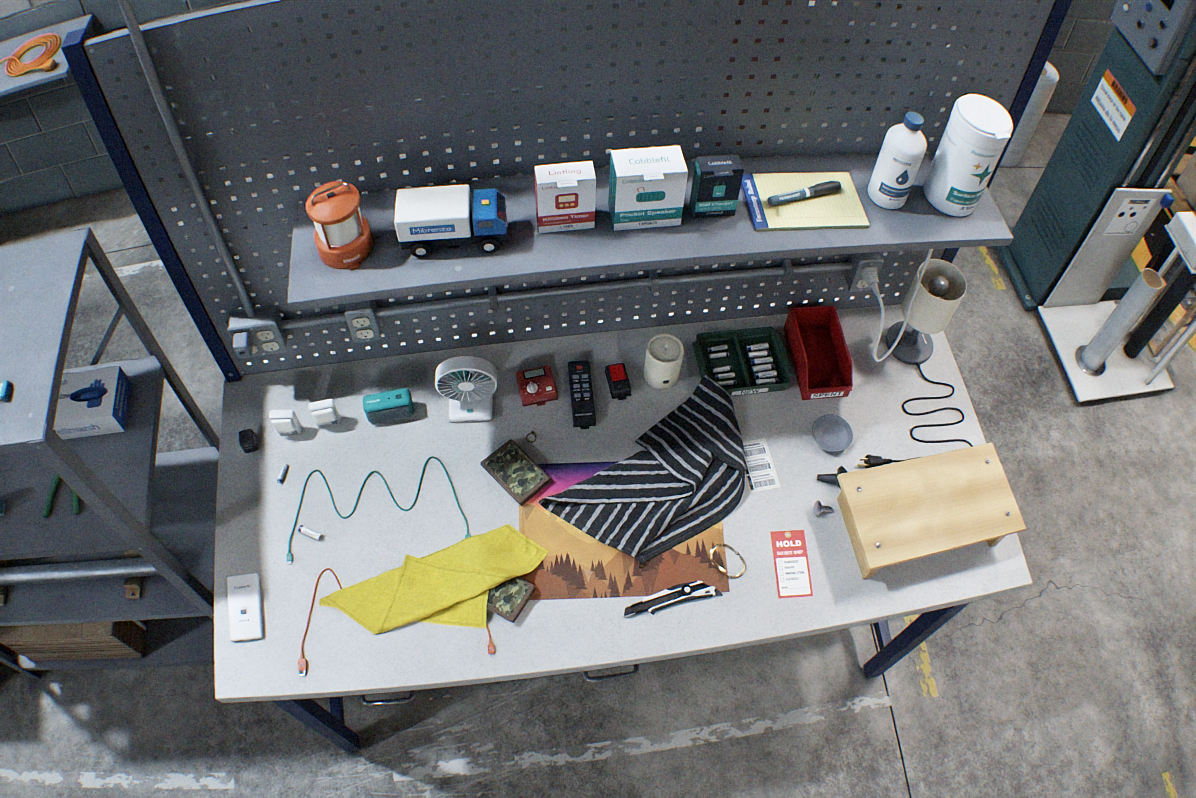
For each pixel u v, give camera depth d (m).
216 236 1.462
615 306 1.877
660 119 1.436
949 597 1.683
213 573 2.028
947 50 1.352
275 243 1.542
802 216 1.464
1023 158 3.637
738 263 1.807
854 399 1.907
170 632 2.371
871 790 2.321
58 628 2.137
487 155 1.451
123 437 1.723
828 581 1.699
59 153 3.158
